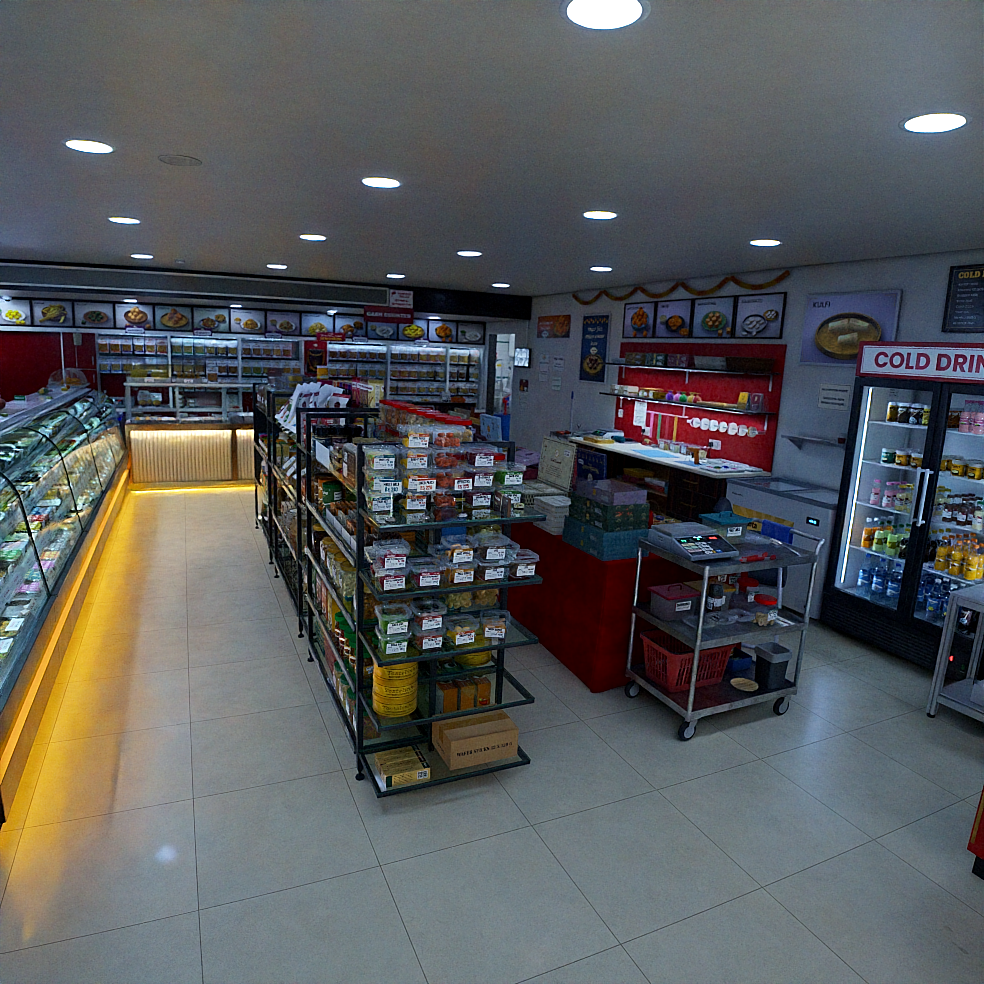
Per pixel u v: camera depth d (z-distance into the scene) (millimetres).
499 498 2557
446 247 5484
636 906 2175
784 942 2036
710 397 6433
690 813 2657
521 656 4033
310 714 3273
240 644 4001
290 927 2026
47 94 2233
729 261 5437
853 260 4973
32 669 2728
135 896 2097
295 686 3538
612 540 3561
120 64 1986
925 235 3896
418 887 2221
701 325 6505
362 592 2629
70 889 2099
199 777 2733
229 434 8219
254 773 2785
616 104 2205
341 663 2950
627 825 2576
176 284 7768
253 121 2516
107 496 5623
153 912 2040
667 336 6975
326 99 2270
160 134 2690
